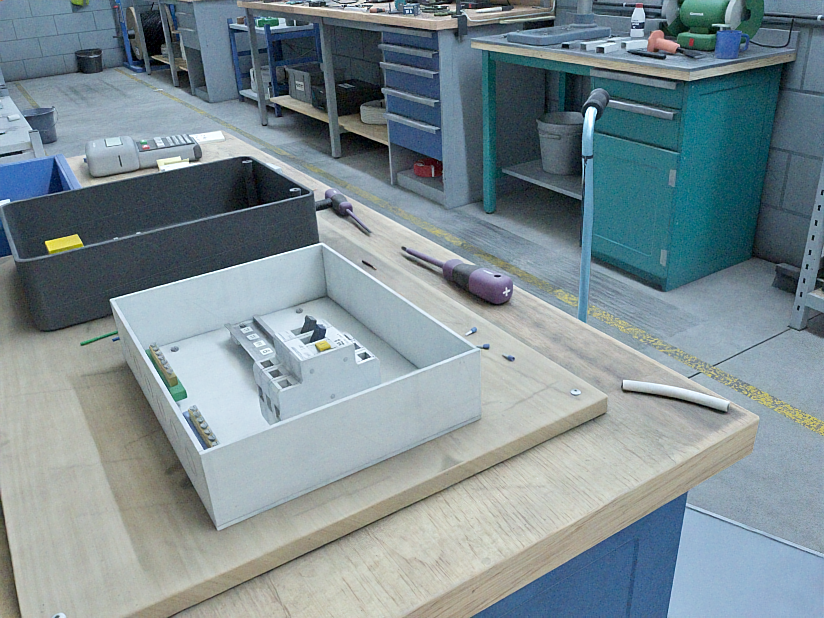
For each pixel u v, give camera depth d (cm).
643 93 255.4
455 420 58.5
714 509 171.1
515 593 56.7
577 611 63.3
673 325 250.5
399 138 386.0
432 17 335.7
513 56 309.9
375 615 45.3
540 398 62.3
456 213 361.6
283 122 566.2
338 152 461.4
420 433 57.0
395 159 402.1
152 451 58.4
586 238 174.7
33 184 123.9
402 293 82.0
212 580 46.6
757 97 260.3
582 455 58.1
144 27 847.7
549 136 326.1
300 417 50.2
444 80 338.3
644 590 68.2
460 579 47.6
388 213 366.7
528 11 345.3
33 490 54.8
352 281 74.1
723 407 61.8
